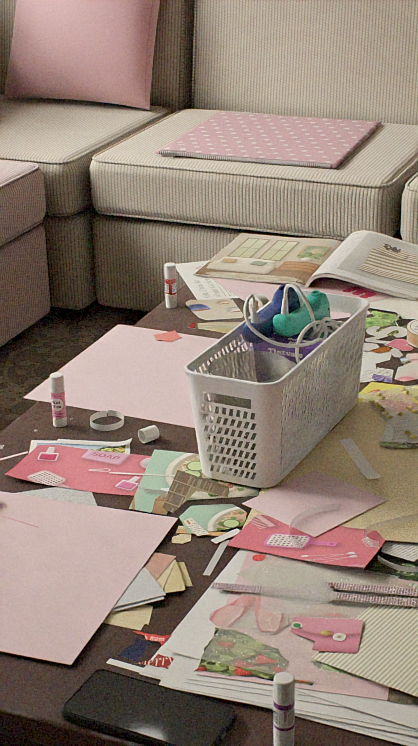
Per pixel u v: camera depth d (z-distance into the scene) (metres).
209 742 1.215
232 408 1.622
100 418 1.864
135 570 1.493
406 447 1.737
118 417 1.865
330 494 1.631
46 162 3.189
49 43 3.629
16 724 1.281
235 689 1.291
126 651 1.360
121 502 1.644
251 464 1.646
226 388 1.613
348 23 3.478
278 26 3.553
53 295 3.344
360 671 1.300
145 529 1.575
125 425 1.841
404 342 2.090
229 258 2.463
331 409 1.821
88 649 1.365
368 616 1.392
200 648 1.352
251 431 1.624
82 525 1.589
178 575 1.481
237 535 1.552
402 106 3.476
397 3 3.412
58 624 1.401
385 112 3.498
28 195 3.101
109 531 1.574
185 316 2.214
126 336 2.137
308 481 1.668
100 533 1.570
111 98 3.625
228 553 1.530
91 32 3.581
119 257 3.283
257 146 3.198
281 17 3.543
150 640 1.377
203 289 2.329
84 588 1.463
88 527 1.584
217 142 3.242
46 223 3.273
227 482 1.683
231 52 3.624
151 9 3.581
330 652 1.335
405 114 3.478
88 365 2.033
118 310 3.469
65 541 1.556
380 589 1.431
